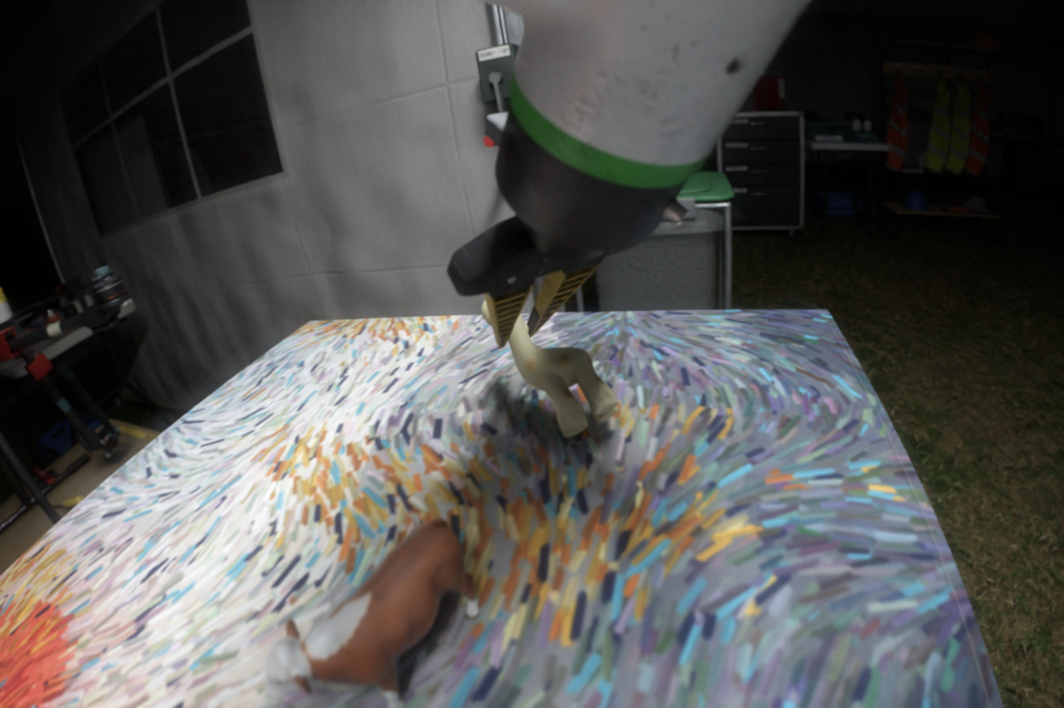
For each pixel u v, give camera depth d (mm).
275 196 1392
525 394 490
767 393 422
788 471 331
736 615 239
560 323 631
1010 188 4362
